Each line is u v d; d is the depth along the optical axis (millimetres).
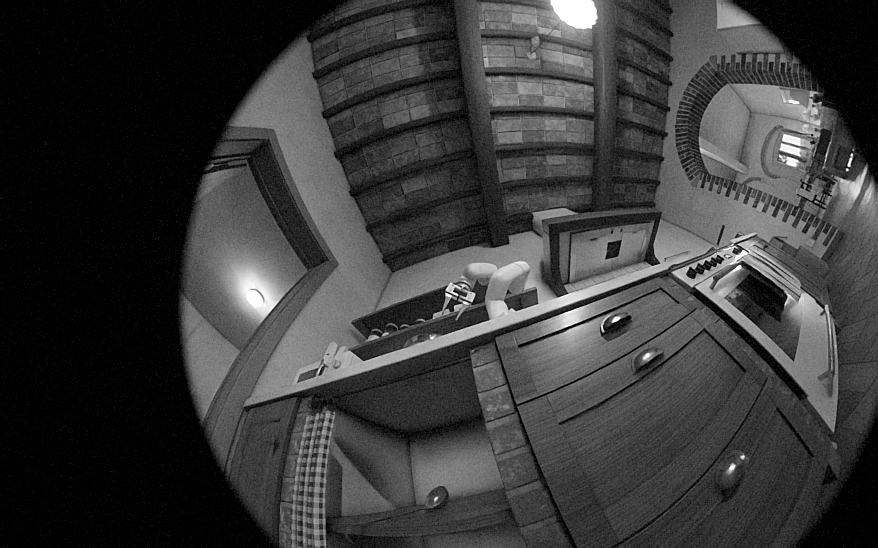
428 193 1668
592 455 237
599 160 1905
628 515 151
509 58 956
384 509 300
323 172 785
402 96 890
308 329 647
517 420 301
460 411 673
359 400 395
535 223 2327
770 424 173
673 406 272
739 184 1370
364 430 438
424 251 2076
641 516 145
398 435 610
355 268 1267
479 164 1490
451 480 550
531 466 238
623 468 212
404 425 604
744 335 357
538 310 464
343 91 558
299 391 266
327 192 873
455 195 1764
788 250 905
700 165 1865
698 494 143
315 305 741
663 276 595
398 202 1572
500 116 1396
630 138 1965
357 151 1021
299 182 559
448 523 173
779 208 998
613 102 1358
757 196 1210
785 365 232
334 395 305
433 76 846
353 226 1277
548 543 141
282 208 504
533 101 1369
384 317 1133
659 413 269
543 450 246
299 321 589
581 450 245
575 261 1380
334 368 510
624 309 476
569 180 2129
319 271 802
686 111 1455
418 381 443
